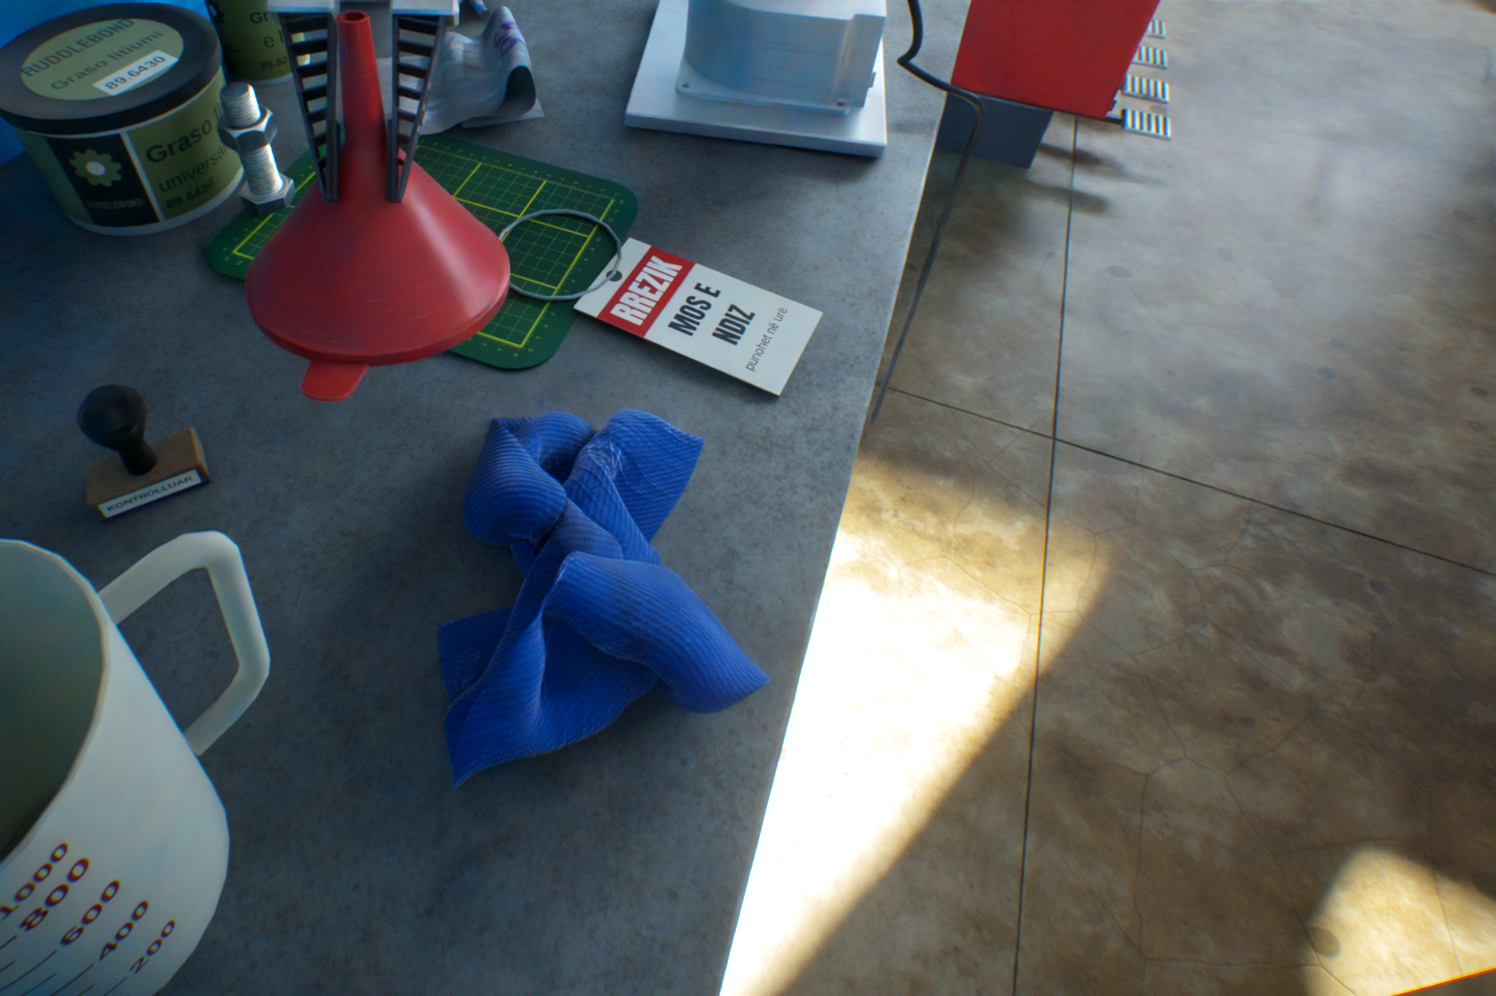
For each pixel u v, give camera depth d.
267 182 0.595
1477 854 1.115
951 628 1.308
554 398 0.502
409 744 0.376
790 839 1.119
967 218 1.943
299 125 0.680
